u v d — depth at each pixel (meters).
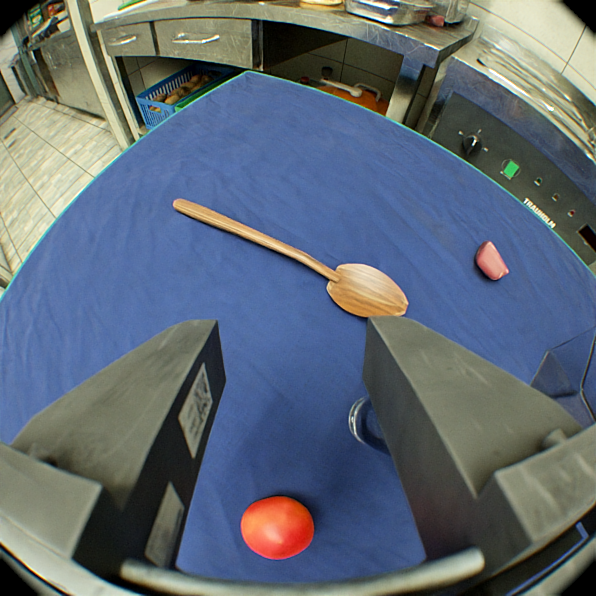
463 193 0.345
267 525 0.157
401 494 0.208
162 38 0.529
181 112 0.381
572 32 0.236
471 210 0.334
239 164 0.334
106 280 0.267
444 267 0.296
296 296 0.273
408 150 0.368
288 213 0.308
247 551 0.181
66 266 0.270
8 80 1.559
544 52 0.398
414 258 0.297
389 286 0.265
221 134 0.357
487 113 0.352
